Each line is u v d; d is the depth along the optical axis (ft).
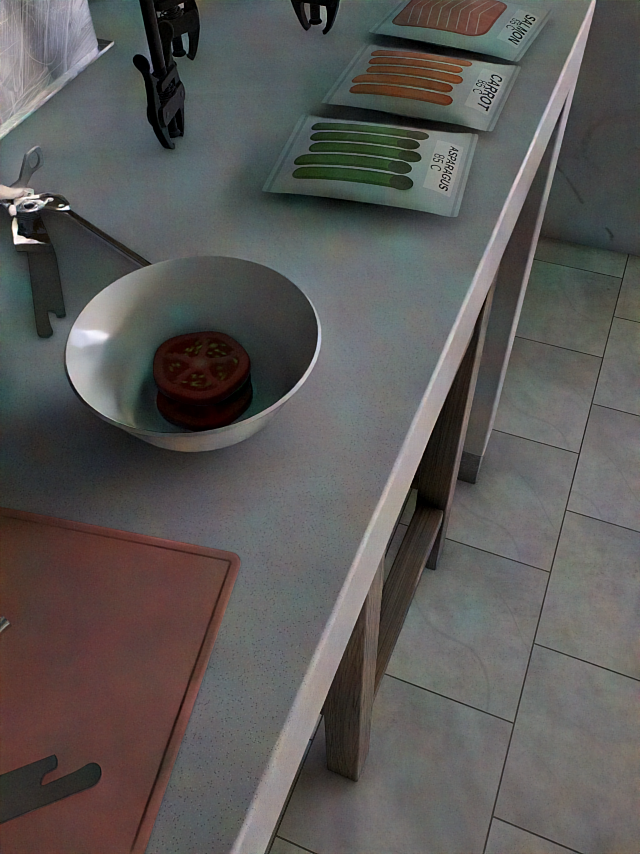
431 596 4.718
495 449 5.410
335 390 1.760
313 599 1.434
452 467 3.979
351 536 1.517
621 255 6.688
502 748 4.152
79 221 2.136
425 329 1.876
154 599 1.439
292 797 4.028
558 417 5.576
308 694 1.369
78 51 2.738
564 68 2.662
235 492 1.590
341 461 1.632
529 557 4.868
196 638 1.388
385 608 3.933
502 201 2.193
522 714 4.261
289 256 2.066
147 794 1.227
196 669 1.352
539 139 2.488
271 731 1.286
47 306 1.950
